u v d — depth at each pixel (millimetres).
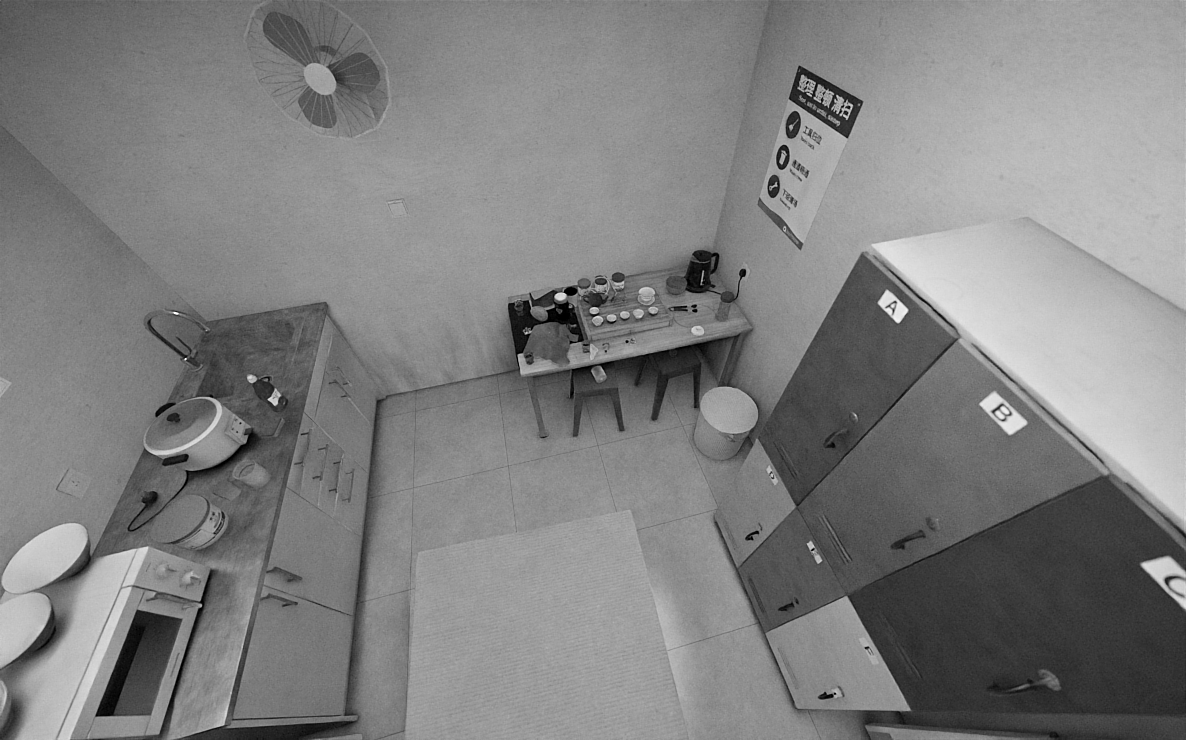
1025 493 752
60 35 1380
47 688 1042
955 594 937
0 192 1461
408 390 3081
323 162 1839
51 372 1502
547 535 1884
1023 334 798
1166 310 830
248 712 1339
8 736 986
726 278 2645
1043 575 750
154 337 1941
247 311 2292
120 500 1635
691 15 1755
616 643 1621
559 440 2798
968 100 1126
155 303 1983
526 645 1632
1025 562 776
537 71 1774
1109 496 637
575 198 2252
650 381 3093
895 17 1272
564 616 1687
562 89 1847
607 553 1830
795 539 1564
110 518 1591
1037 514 740
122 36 1415
